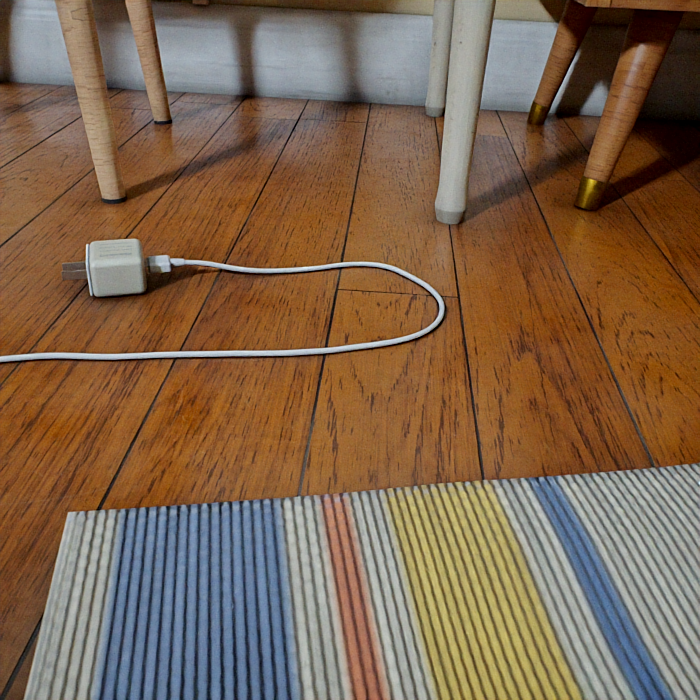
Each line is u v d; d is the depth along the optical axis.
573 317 0.488
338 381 0.410
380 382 0.411
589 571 0.284
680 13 0.597
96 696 0.230
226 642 0.250
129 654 0.243
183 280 0.511
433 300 0.500
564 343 0.458
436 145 0.830
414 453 0.359
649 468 0.337
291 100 0.989
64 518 0.312
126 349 0.430
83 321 0.456
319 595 0.269
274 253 0.556
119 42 0.978
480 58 0.555
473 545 0.291
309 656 0.250
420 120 0.925
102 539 0.286
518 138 0.871
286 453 0.355
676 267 0.566
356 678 0.245
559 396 0.407
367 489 0.335
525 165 0.779
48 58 0.994
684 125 0.962
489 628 0.262
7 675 0.249
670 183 0.746
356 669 0.247
